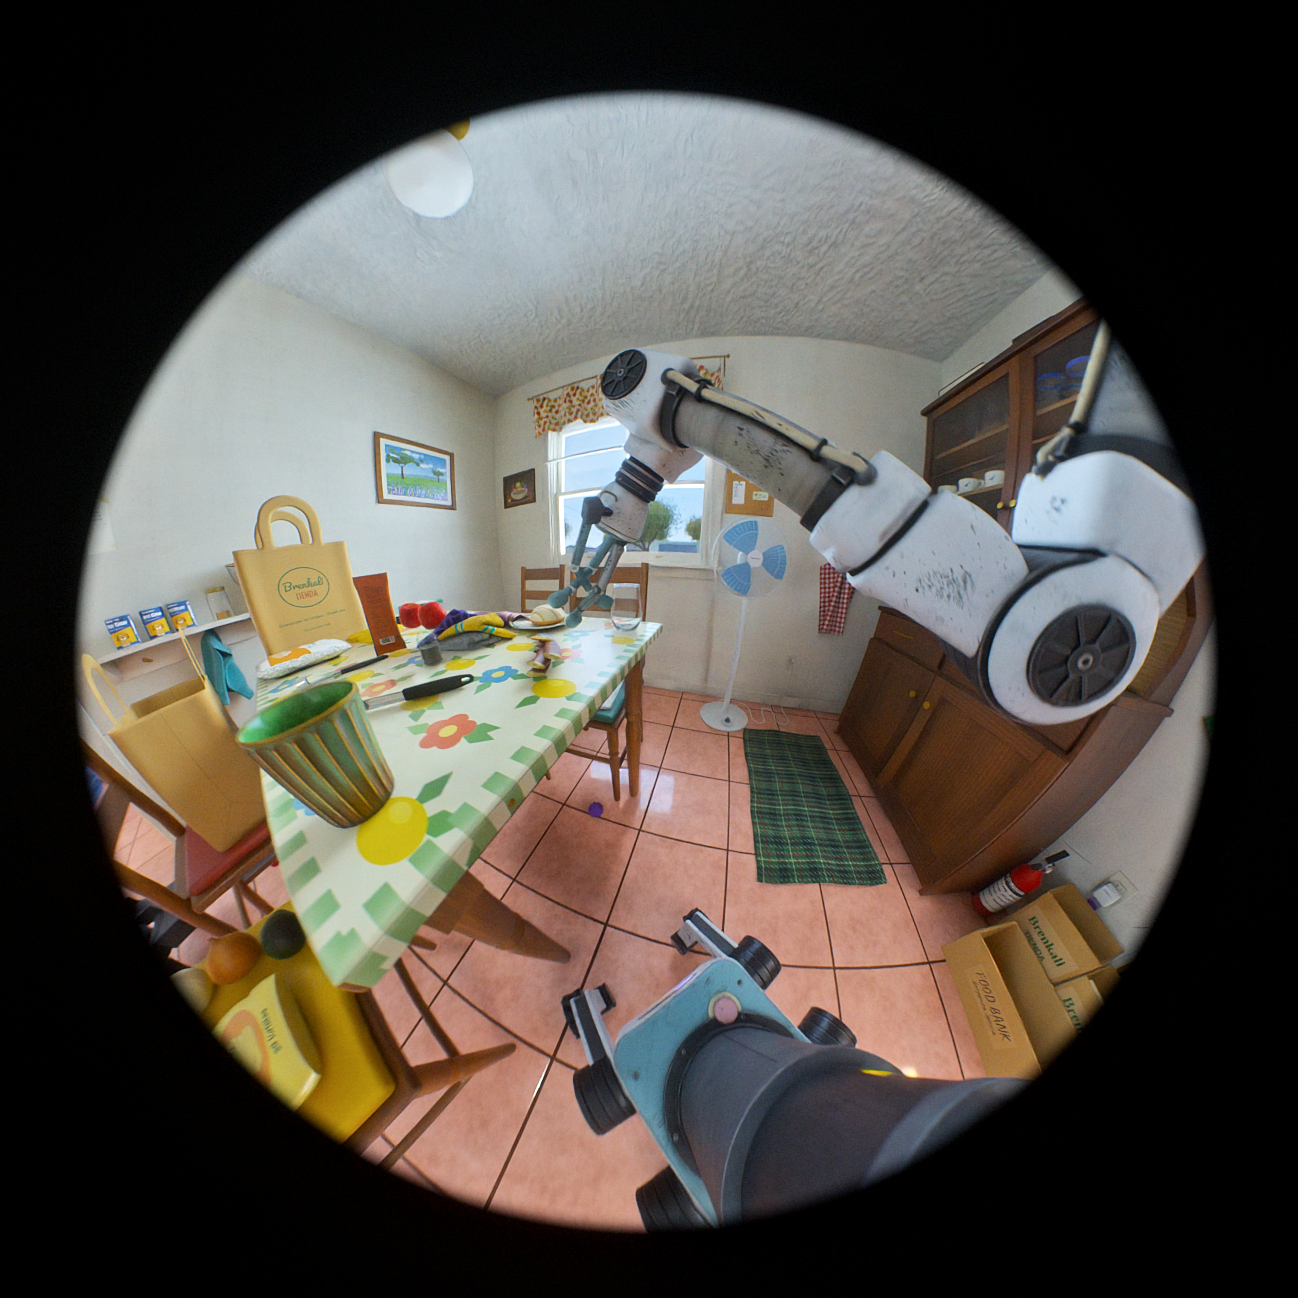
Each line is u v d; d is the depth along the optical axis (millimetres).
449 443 1088
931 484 637
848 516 99
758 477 133
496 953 373
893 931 350
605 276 467
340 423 505
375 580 369
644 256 379
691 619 1569
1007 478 291
